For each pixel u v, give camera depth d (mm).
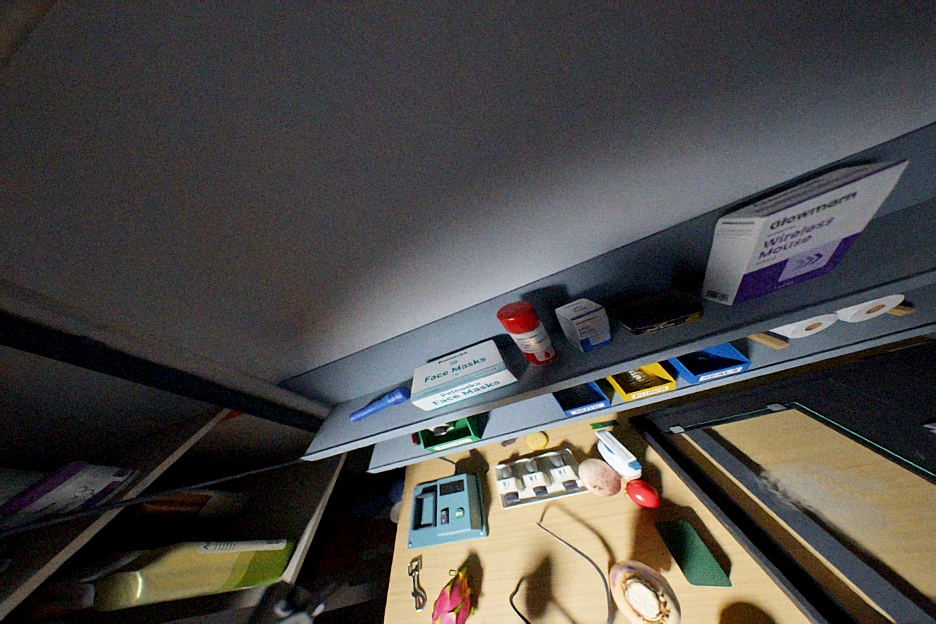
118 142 242
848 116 293
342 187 291
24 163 246
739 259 309
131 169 258
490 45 222
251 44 207
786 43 241
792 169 332
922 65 265
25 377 463
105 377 487
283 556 504
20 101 216
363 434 480
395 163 279
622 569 354
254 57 212
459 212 327
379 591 566
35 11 182
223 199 287
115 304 371
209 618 354
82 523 351
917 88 280
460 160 284
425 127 259
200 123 238
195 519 652
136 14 190
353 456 977
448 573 524
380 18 204
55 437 631
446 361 481
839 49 249
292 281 375
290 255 345
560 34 221
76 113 225
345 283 388
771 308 333
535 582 457
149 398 553
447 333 483
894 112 296
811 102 279
